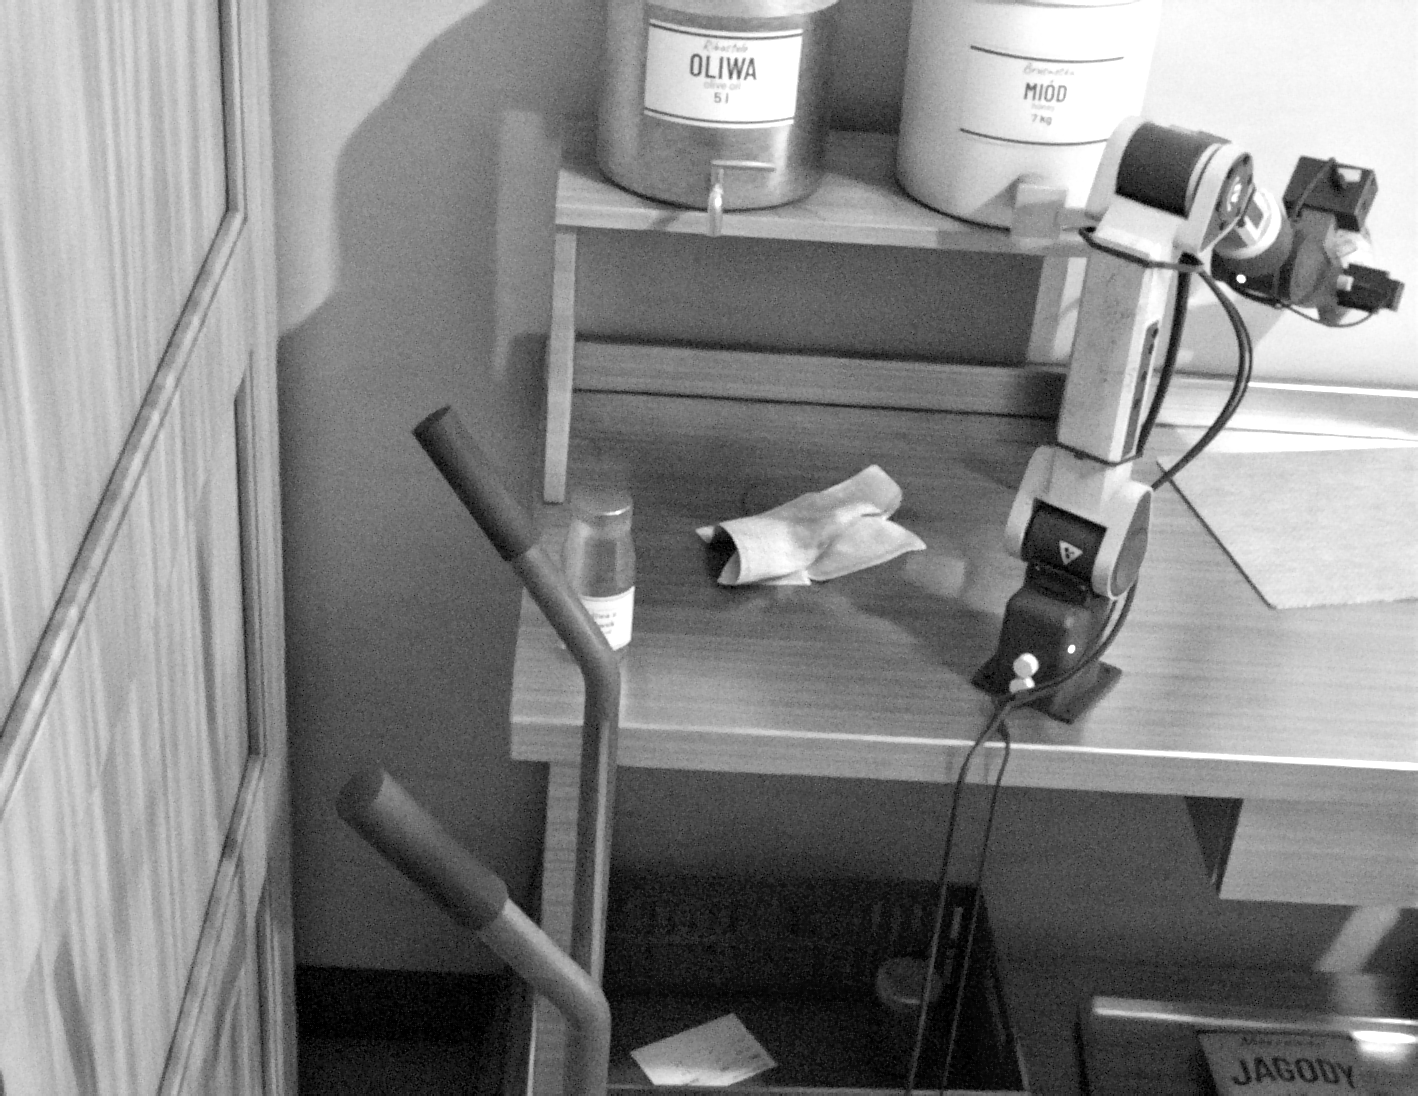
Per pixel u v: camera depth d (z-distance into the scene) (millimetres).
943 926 2308
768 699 1683
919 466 2012
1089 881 2438
